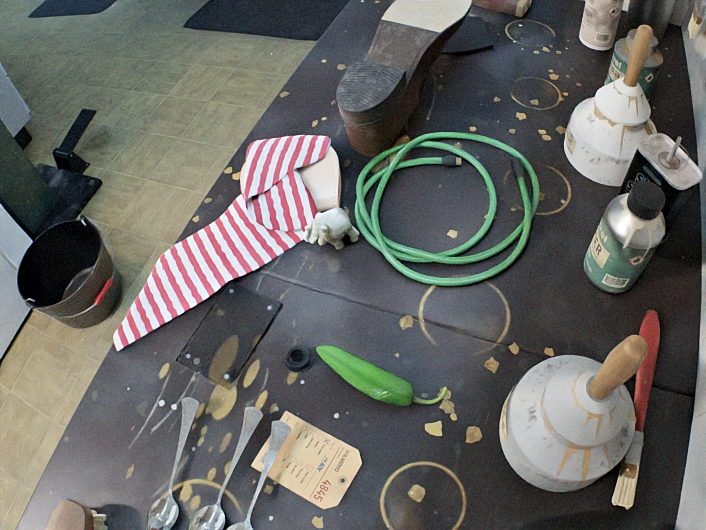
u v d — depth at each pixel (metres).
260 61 2.314
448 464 0.441
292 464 0.453
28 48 2.817
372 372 0.455
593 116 0.569
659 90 0.688
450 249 0.566
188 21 2.624
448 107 0.693
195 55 2.417
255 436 0.471
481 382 0.480
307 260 0.576
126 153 2.061
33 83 2.538
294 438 0.467
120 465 0.462
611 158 0.560
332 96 0.728
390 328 0.521
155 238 1.785
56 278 1.650
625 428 0.381
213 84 2.254
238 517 0.429
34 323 1.635
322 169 0.618
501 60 0.745
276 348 0.520
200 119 2.123
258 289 0.561
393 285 0.548
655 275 0.522
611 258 0.473
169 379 0.511
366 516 0.422
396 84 0.583
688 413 0.434
